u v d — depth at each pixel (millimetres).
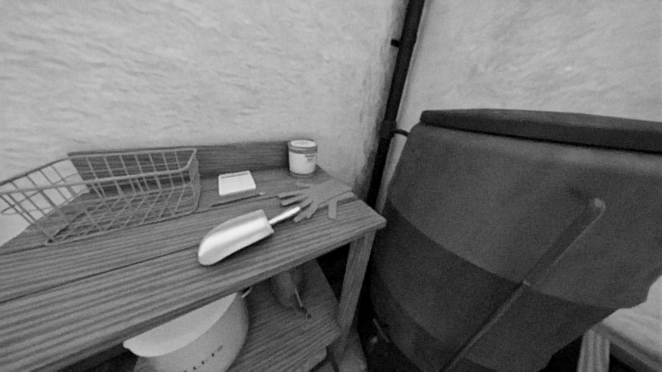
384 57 776
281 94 619
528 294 284
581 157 222
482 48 631
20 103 364
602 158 215
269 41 538
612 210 218
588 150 223
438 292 383
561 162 230
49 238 305
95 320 206
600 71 436
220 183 532
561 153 232
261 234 348
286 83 612
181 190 493
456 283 349
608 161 212
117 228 343
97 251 292
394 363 612
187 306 230
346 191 532
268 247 323
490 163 280
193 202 442
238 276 267
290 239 345
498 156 271
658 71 377
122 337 202
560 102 496
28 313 208
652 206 206
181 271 269
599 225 227
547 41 502
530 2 520
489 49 614
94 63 390
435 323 406
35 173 411
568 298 260
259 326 625
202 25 452
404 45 719
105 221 359
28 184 413
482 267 304
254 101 584
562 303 270
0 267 257
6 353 176
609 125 210
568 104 484
